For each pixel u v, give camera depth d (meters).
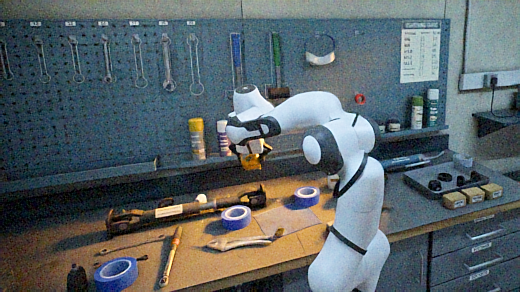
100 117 1.503
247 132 1.018
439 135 2.259
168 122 1.610
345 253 0.814
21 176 1.429
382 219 1.467
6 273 1.034
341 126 0.816
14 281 1.127
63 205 1.516
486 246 1.642
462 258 1.595
